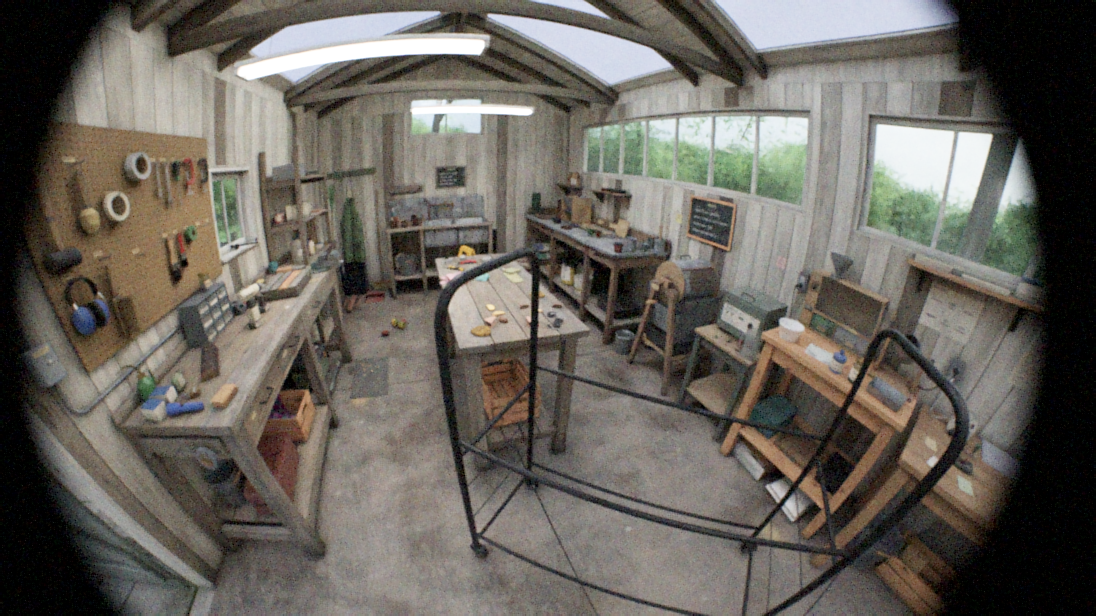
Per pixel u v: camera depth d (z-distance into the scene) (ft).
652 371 8.629
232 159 4.725
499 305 5.584
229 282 4.983
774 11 3.234
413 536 4.127
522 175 14.653
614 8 5.440
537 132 14.032
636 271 11.249
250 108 5.049
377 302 12.553
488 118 13.099
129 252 2.090
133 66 1.572
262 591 2.493
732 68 5.309
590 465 5.723
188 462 2.786
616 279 9.145
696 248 8.374
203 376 2.729
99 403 1.496
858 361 3.034
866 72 2.762
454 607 3.099
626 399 7.554
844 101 3.396
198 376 2.809
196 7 1.942
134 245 2.175
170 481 2.136
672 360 7.407
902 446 2.829
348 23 5.407
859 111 3.187
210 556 2.440
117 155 1.681
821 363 3.713
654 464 5.645
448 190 13.854
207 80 3.164
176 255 3.125
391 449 5.828
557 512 4.758
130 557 1.428
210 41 2.304
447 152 13.165
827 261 4.673
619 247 8.831
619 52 7.658
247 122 5.065
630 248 9.024
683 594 3.127
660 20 5.231
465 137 13.143
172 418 2.056
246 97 4.733
